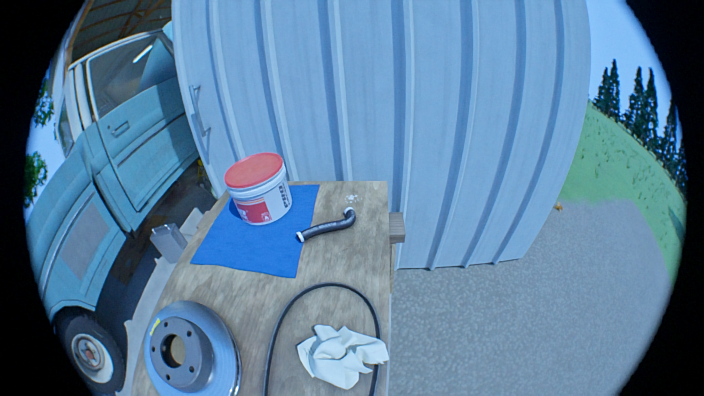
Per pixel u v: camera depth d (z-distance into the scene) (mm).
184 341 256
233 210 667
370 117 746
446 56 578
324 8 512
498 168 806
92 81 520
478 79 605
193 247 534
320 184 755
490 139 735
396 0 478
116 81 2756
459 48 551
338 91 678
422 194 927
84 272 362
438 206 959
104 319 601
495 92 619
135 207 924
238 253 523
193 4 430
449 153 797
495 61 548
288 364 303
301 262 503
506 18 430
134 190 911
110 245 652
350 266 489
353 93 697
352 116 749
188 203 1952
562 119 602
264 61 631
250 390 243
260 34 565
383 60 617
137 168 932
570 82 487
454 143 769
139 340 662
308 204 672
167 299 377
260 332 354
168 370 187
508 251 1134
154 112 1019
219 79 649
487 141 742
